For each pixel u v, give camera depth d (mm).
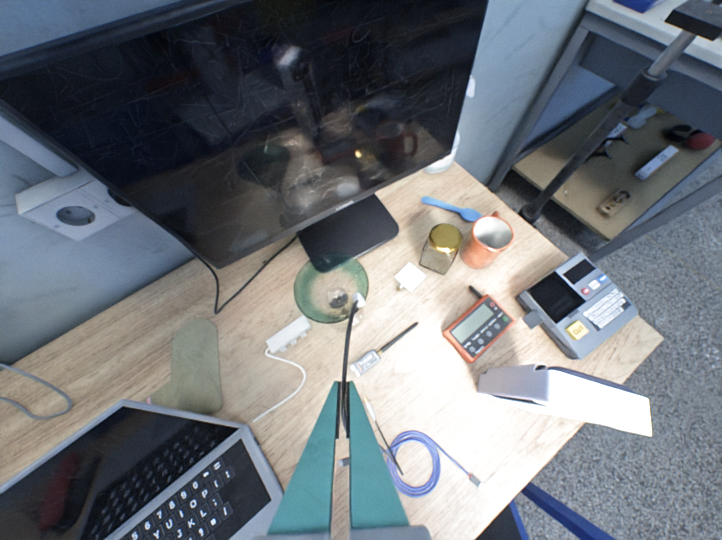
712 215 1425
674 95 807
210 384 491
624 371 474
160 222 346
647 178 1300
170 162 297
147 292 581
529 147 1528
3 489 255
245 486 418
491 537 703
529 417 452
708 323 1201
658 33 713
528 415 453
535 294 495
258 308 554
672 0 759
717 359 1139
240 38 247
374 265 582
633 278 1303
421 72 370
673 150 1320
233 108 288
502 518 718
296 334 514
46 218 366
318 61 295
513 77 883
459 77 410
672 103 820
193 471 429
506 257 575
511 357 492
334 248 590
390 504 93
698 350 1157
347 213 627
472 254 524
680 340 1177
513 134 1244
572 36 913
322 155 393
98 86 225
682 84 782
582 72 1190
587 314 473
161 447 354
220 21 232
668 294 1263
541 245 583
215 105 278
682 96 795
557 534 936
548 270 559
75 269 485
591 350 460
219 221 391
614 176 1314
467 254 541
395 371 492
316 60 293
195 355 518
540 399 282
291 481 100
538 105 1072
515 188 1558
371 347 511
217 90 269
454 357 497
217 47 244
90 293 540
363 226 611
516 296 525
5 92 203
